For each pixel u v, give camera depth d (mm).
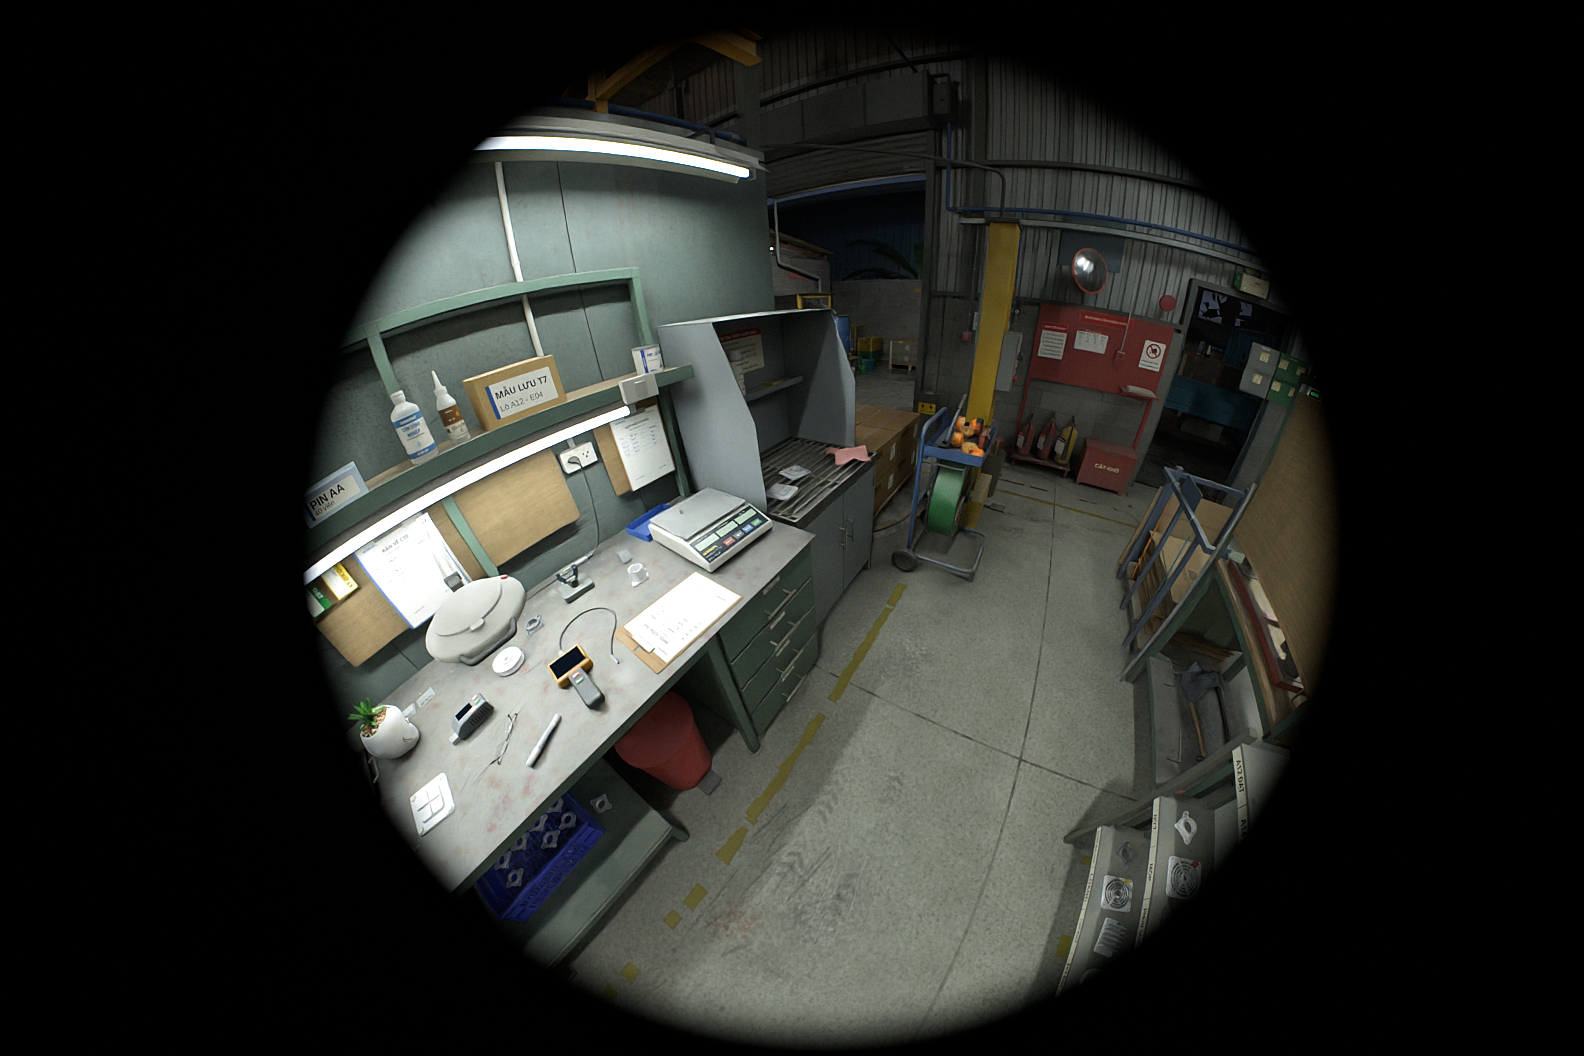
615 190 876
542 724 695
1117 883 695
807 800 1263
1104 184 2052
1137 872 702
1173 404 3692
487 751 619
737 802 1255
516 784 572
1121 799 1109
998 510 2649
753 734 1349
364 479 581
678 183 1040
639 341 1188
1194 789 739
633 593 1060
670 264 1169
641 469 1304
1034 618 1964
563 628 940
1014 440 3717
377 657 662
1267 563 748
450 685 746
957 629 1938
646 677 817
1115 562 2318
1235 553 1091
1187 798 634
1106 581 2168
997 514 2882
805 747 1445
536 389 781
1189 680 1242
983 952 774
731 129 2856
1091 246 2425
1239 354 3525
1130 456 2882
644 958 763
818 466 1896
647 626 947
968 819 1162
